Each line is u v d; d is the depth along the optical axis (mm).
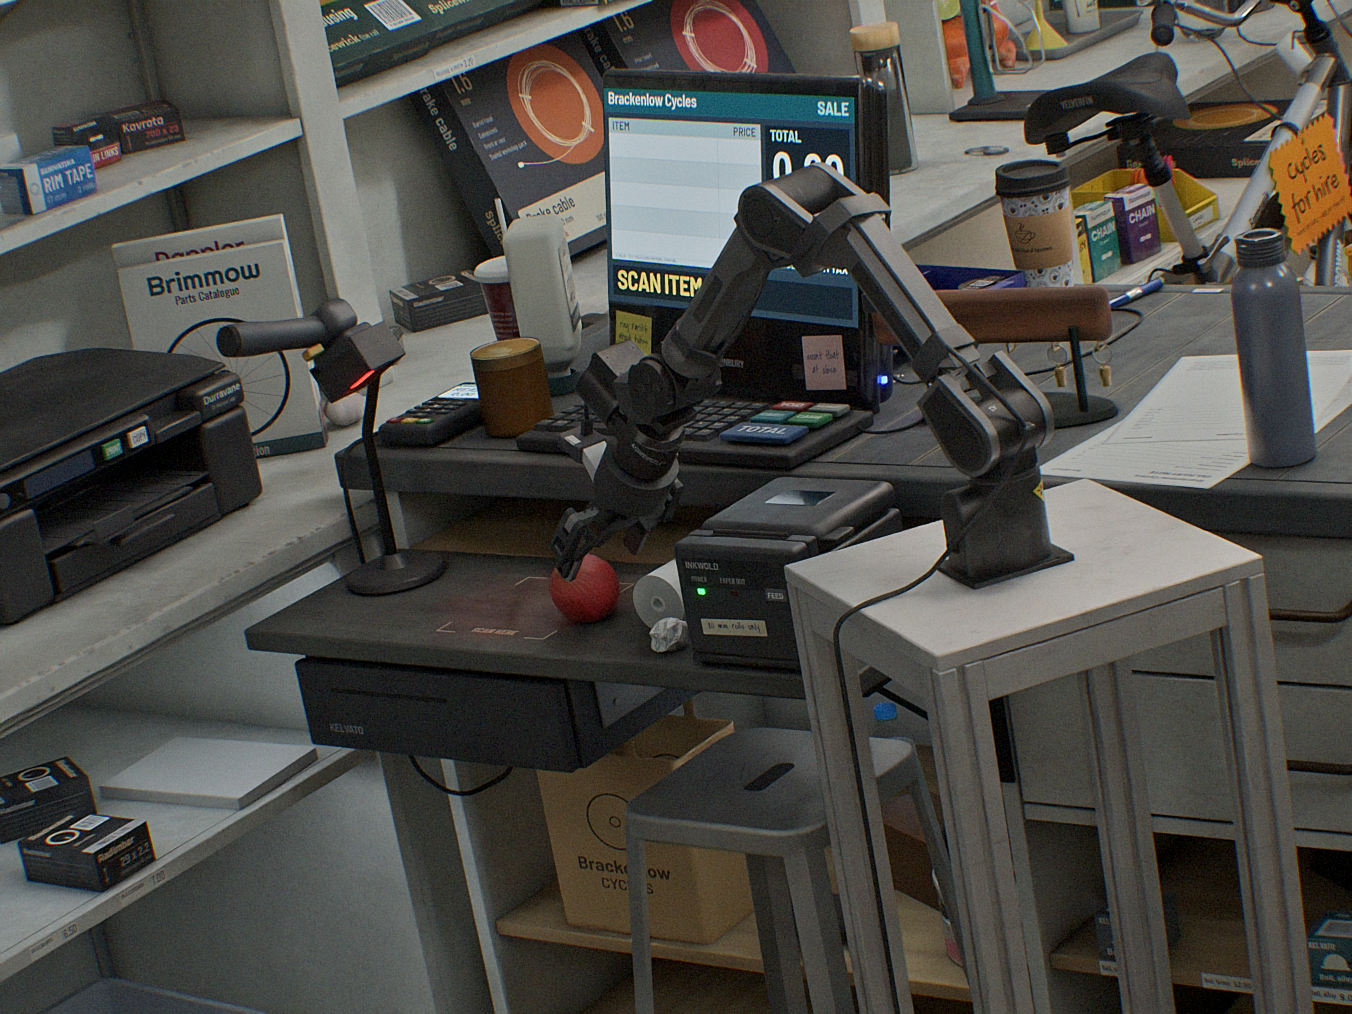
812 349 3626
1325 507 3107
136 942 4309
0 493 3577
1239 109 6121
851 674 3075
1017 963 2878
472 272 4659
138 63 4322
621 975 4199
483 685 3469
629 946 3878
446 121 4706
